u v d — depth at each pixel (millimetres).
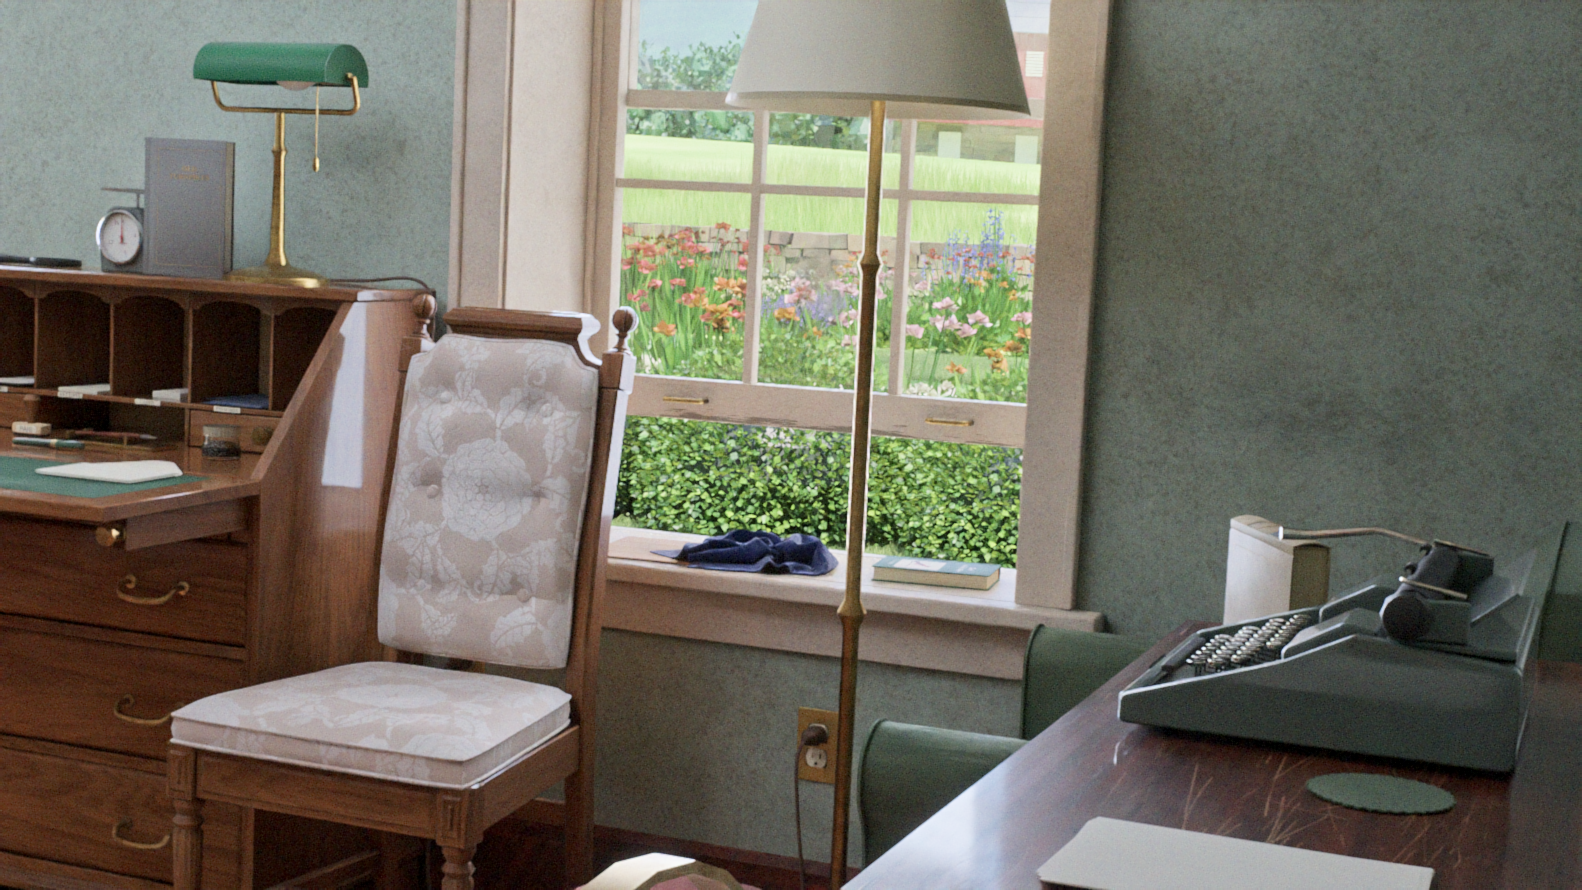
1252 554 2048
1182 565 3059
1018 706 3169
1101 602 3109
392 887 3310
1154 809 1435
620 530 3687
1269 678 1607
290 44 3349
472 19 3404
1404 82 2893
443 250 3477
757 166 3570
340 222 3547
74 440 3385
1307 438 2979
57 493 2845
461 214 3436
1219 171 2996
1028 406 3109
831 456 7454
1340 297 2947
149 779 3181
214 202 3423
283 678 3155
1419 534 2932
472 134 3421
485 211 3423
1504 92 2846
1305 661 1596
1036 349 3098
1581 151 2816
